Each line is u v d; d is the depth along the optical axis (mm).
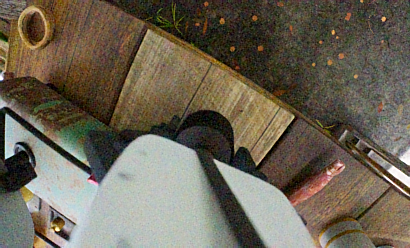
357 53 843
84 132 187
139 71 212
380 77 859
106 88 225
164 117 227
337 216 243
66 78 228
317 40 860
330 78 911
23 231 109
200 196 68
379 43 804
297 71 928
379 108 911
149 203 55
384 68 840
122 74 216
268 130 215
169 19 928
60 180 189
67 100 215
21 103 168
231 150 179
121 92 224
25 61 228
